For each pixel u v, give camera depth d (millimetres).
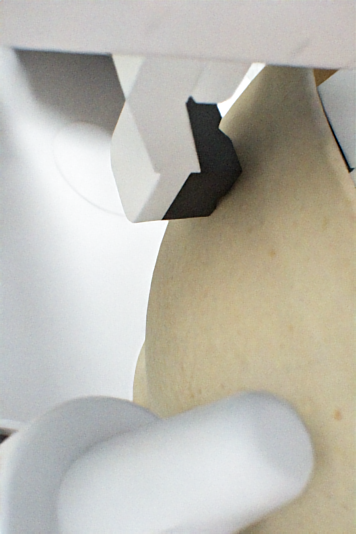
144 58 63
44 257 180
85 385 166
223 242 101
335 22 55
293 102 90
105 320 182
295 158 87
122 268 198
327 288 80
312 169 83
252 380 94
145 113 72
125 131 100
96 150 220
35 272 175
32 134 204
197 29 52
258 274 93
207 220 108
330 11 54
